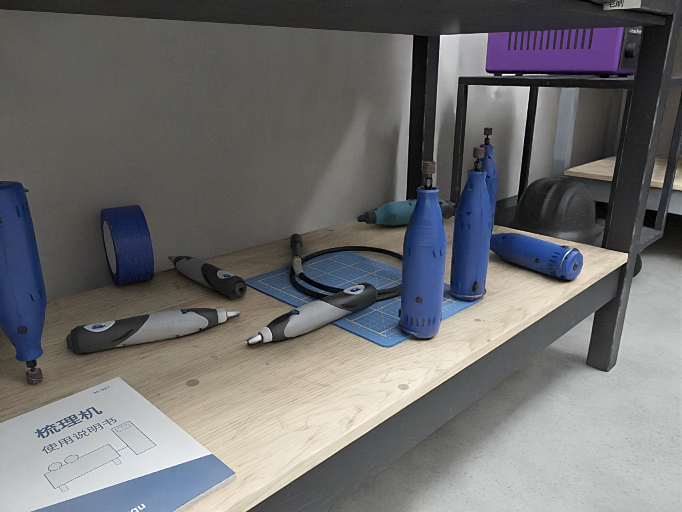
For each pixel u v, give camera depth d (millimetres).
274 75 1036
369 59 1203
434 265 639
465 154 1562
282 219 1135
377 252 982
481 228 742
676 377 1058
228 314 702
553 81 1203
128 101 855
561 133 1767
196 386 578
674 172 1419
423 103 1227
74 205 834
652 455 845
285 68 1050
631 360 1119
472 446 865
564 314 855
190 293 814
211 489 431
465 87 1363
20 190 518
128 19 826
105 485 433
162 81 885
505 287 838
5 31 720
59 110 788
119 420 512
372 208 1329
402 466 822
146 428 501
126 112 856
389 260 954
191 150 951
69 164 815
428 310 656
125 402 540
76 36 781
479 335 688
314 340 675
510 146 1733
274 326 657
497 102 1617
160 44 869
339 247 985
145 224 805
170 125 913
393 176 1357
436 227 629
